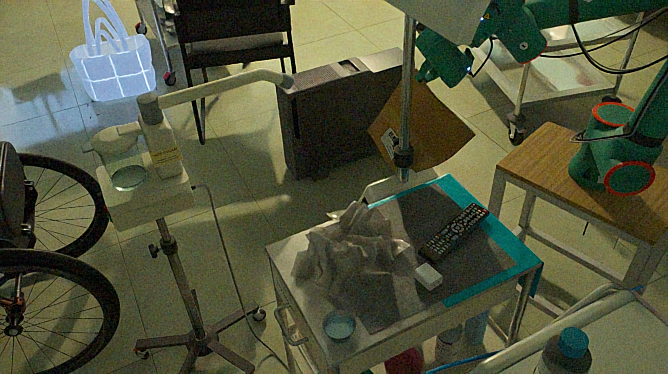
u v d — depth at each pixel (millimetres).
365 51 3529
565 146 1760
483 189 2523
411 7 863
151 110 1286
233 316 1942
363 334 1062
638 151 1361
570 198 1584
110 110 3142
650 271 1840
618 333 848
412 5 860
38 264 1605
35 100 3253
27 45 3778
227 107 3117
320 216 2437
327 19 3895
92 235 2238
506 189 2516
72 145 2908
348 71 2423
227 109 3102
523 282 1234
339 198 2518
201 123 2969
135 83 3150
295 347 1422
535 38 1267
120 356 1961
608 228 1535
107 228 2439
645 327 854
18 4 4294
